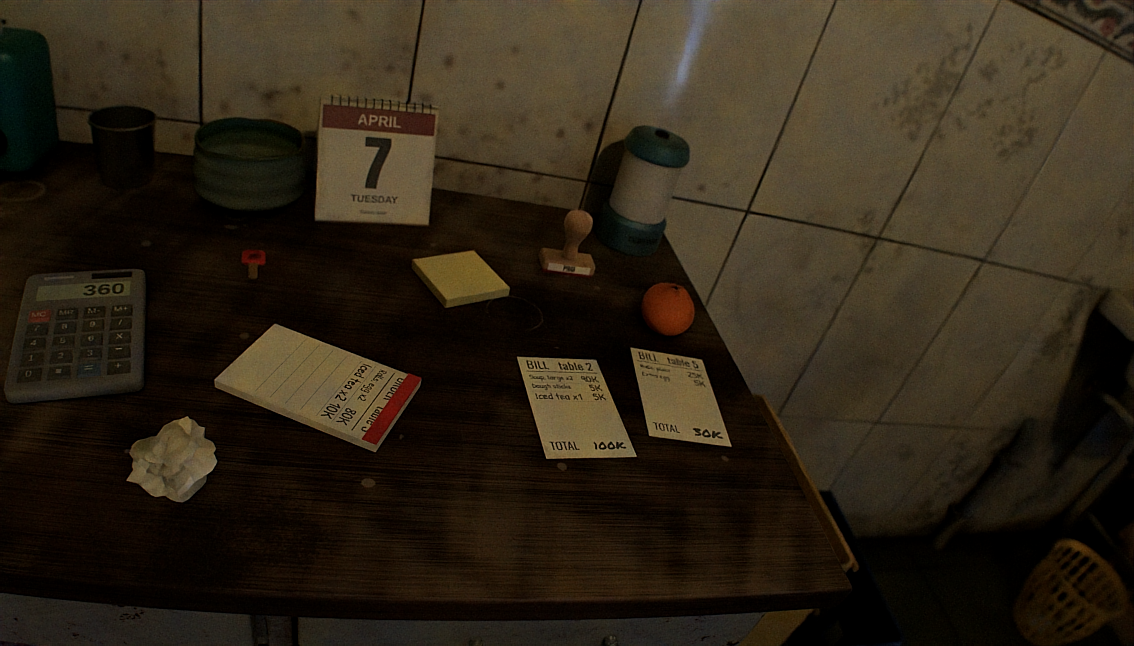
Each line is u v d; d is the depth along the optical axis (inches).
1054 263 44.79
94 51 27.03
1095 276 46.42
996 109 36.25
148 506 15.69
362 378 21.07
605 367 25.34
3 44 21.99
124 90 28.37
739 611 18.84
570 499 19.67
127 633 16.77
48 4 25.37
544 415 22.28
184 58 28.10
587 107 32.89
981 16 32.57
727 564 19.08
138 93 28.59
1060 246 43.85
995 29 33.12
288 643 19.33
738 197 37.43
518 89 31.78
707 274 40.43
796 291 42.38
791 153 36.18
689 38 31.45
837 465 55.00
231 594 14.65
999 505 65.29
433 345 23.81
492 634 19.21
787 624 38.01
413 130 28.76
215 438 18.00
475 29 29.71
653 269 32.73
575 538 18.55
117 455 16.58
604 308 28.70
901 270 42.76
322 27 28.49
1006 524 68.59
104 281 20.78
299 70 29.46
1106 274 46.51
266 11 27.61
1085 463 63.96
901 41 32.95
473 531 17.88
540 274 29.63
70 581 13.62
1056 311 48.07
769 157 36.27
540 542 18.15
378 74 30.23
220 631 17.22
